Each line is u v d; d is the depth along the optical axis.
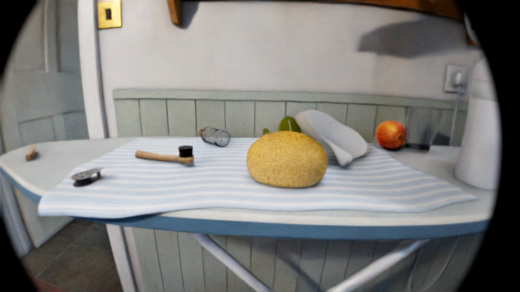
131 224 0.260
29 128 1.233
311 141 0.318
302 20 0.622
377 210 0.256
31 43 1.167
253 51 0.655
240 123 0.708
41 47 1.259
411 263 0.809
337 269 0.834
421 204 0.266
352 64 0.644
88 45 0.657
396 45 0.619
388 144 0.504
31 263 1.118
